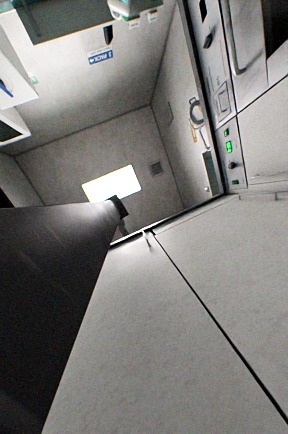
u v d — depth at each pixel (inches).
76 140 83.15
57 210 4.77
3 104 31.15
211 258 12.14
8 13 30.89
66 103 59.99
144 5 34.77
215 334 6.71
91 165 88.07
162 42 51.89
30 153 80.24
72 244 4.49
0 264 2.21
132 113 85.50
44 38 32.68
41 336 2.20
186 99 55.16
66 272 3.52
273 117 16.79
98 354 8.17
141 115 86.74
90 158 86.99
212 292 8.94
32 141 73.99
